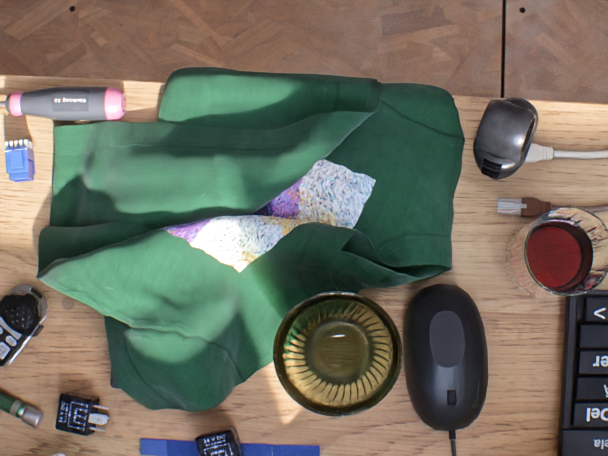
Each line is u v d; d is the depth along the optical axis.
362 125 0.811
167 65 1.600
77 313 0.799
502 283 0.803
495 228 0.810
